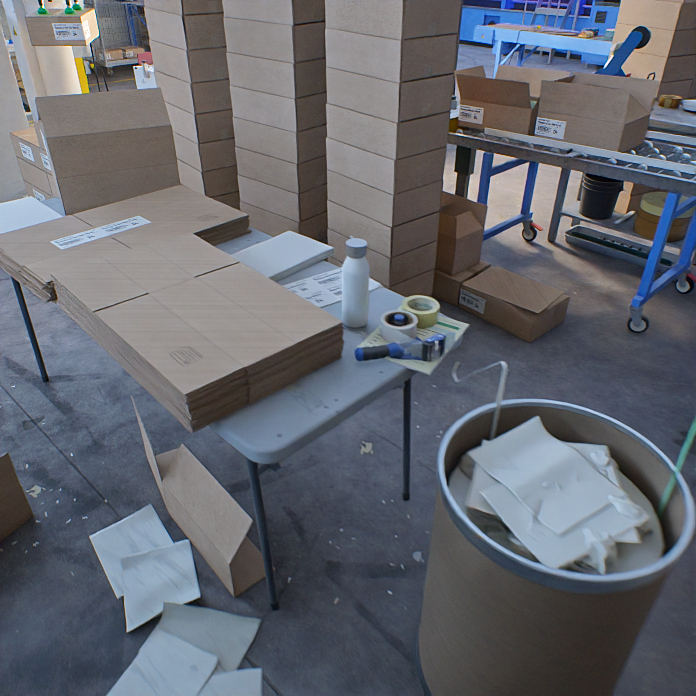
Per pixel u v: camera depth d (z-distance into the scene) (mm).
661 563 1117
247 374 1396
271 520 2102
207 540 1855
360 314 1701
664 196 3611
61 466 2305
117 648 1723
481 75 3620
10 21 4239
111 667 1679
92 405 2604
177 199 2363
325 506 2156
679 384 2770
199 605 1834
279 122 2932
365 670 1678
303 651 1720
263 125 3004
